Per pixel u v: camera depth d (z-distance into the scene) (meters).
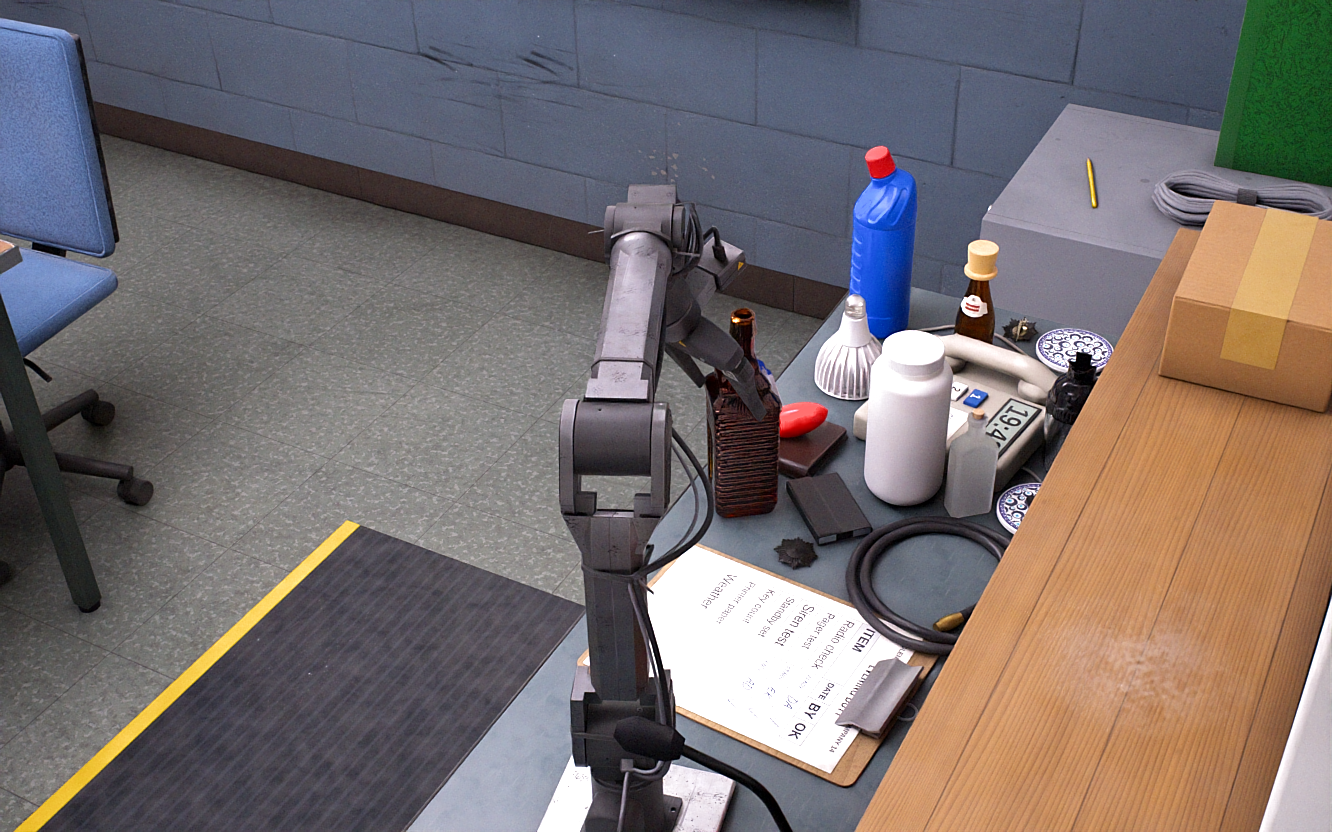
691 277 1.553
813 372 2.012
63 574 2.858
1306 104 2.434
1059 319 2.463
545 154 3.624
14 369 2.464
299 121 3.952
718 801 1.433
